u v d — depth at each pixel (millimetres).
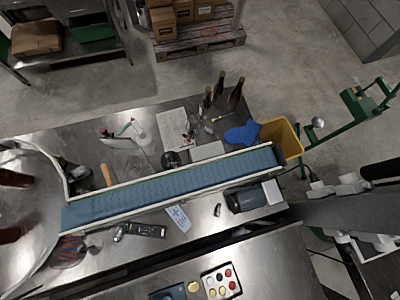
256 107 2007
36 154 752
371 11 2074
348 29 2353
